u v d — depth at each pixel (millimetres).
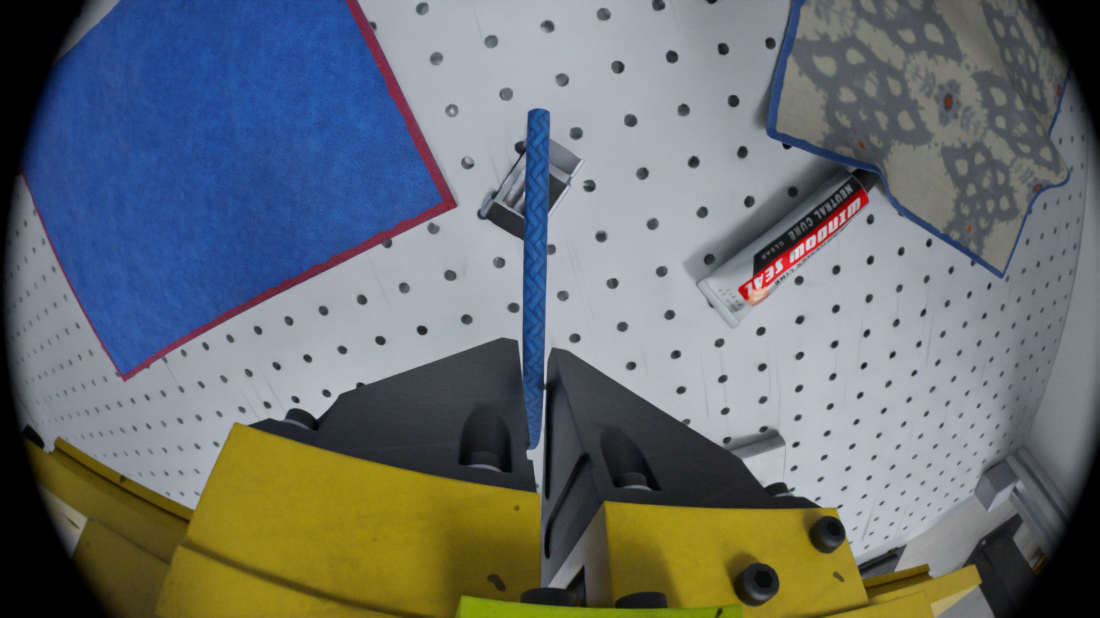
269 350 265
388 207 231
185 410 286
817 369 286
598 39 204
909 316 274
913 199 237
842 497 348
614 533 59
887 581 74
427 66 206
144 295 243
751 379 286
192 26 176
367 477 56
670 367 279
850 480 339
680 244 248
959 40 183
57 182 200
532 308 111
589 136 223
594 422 90
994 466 369
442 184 228
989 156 224
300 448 56
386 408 76
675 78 212
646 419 97
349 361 270
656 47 206
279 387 277
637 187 234
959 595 68
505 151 225
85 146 194
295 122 209
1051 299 278
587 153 227
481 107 215
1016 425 345
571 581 68
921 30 191
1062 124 210
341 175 223
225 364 269
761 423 302
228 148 211
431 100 213
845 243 250
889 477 345
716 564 58
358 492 54
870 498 355
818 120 216
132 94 182
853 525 371
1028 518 307
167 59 179
